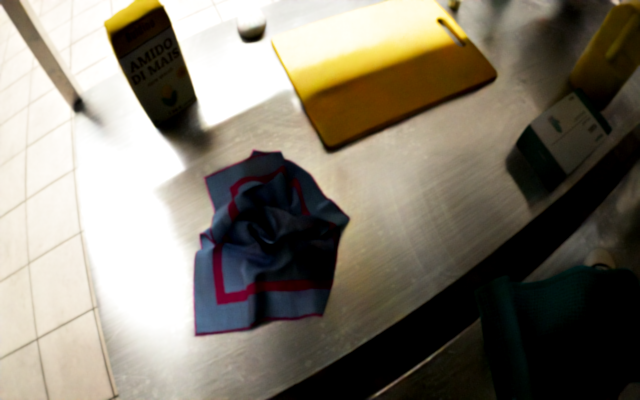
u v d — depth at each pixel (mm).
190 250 548
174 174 606
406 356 685
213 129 645
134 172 608
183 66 590
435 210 577
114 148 631
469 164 615
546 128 575
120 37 470
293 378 471
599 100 654
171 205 580
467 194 590
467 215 573
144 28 489
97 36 1114
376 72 684
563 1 878
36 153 899
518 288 536
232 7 1139
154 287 522
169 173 606
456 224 567
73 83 648
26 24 482
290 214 507
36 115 965
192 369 472
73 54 1081
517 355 468
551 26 811
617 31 575
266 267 529
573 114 593
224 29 766
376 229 564
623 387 451
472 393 473
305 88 665
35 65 1076
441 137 638
